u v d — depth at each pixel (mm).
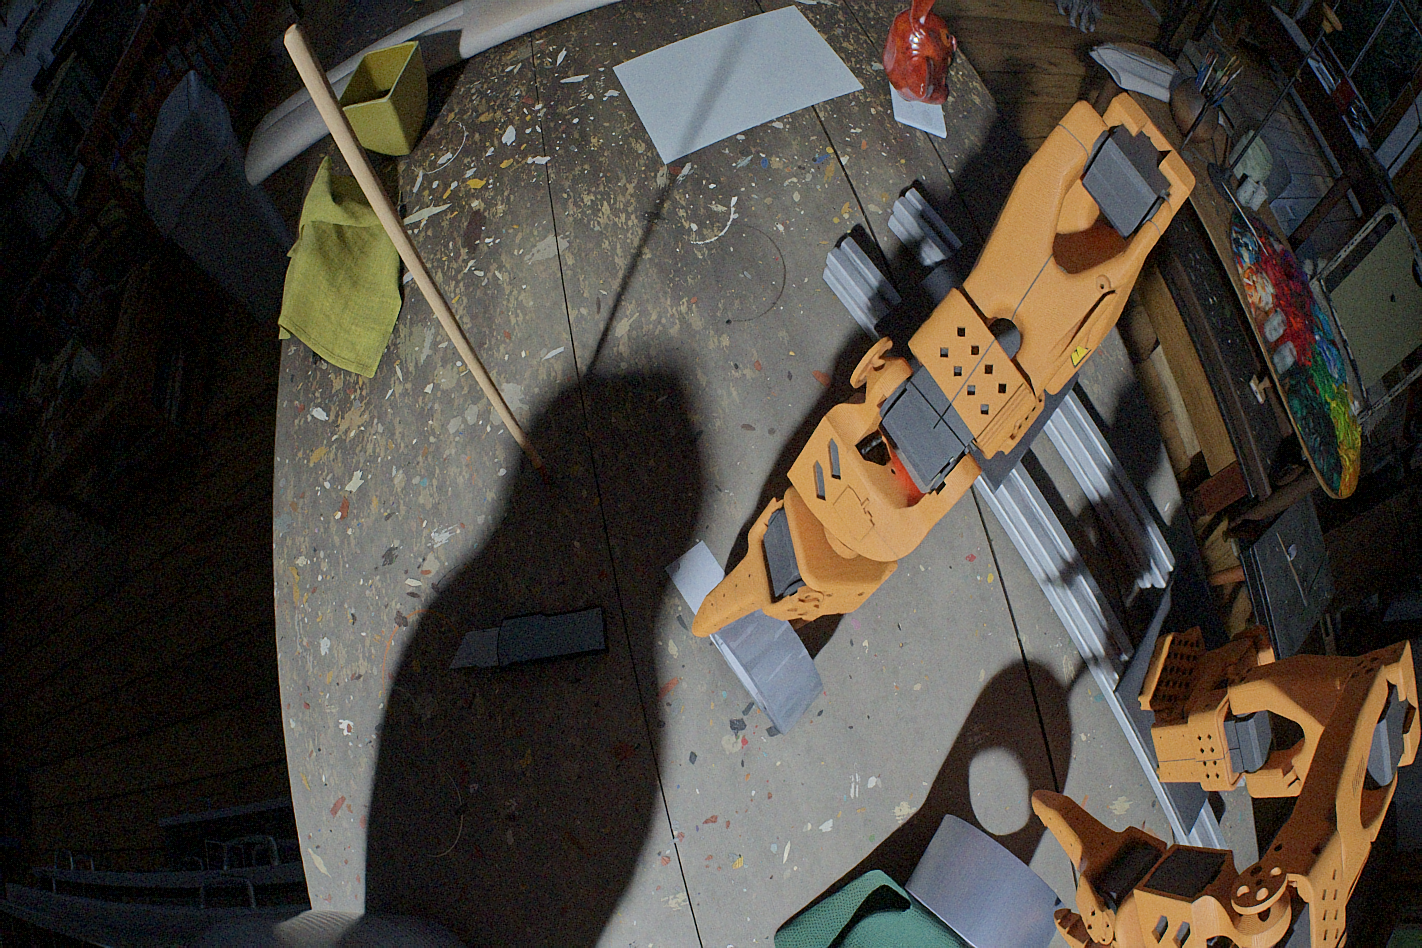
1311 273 962
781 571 270
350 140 150
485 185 515
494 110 548
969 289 206
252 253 1191
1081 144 178
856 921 340
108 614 1092
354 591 403
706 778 373
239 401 1298
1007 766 372
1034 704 385
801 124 537
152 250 1052
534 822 362
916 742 379
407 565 410
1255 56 2195
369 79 490
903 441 216
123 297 925
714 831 363
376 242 493
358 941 217
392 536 416
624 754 376
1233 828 342
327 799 355
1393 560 727
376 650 390
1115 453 443
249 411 1288
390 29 618
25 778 832
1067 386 418
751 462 435
